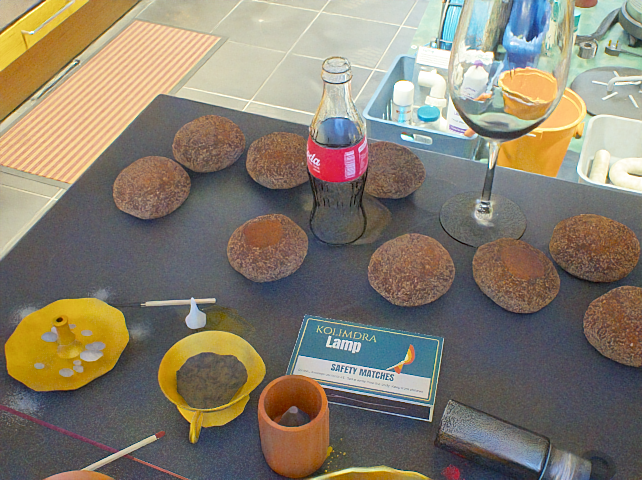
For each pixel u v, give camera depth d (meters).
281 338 0.650
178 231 0.744
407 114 2.285
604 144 2.275
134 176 0.749
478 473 0.561
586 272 0.676
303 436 0.526
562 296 0.681
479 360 0.632
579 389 0.612
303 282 0.695
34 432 0.589
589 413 0.596
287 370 0.602
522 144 2.078
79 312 0.665
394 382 0.593
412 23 2.871
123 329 0.645
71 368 0.626
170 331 0.657
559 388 0.612
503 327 0.657
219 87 2.583
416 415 0.590
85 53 2.742
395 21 2.882
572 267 0.682
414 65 2.355
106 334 0.650
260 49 2.752
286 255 0.672
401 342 0.620
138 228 0.748
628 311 0.620
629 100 2.447
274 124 0.866
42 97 2.546
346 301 0.679
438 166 0.810
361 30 2.839
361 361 0.607
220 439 0.583
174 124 0.868
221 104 2.513
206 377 0.600
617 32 2.803
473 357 0.635
